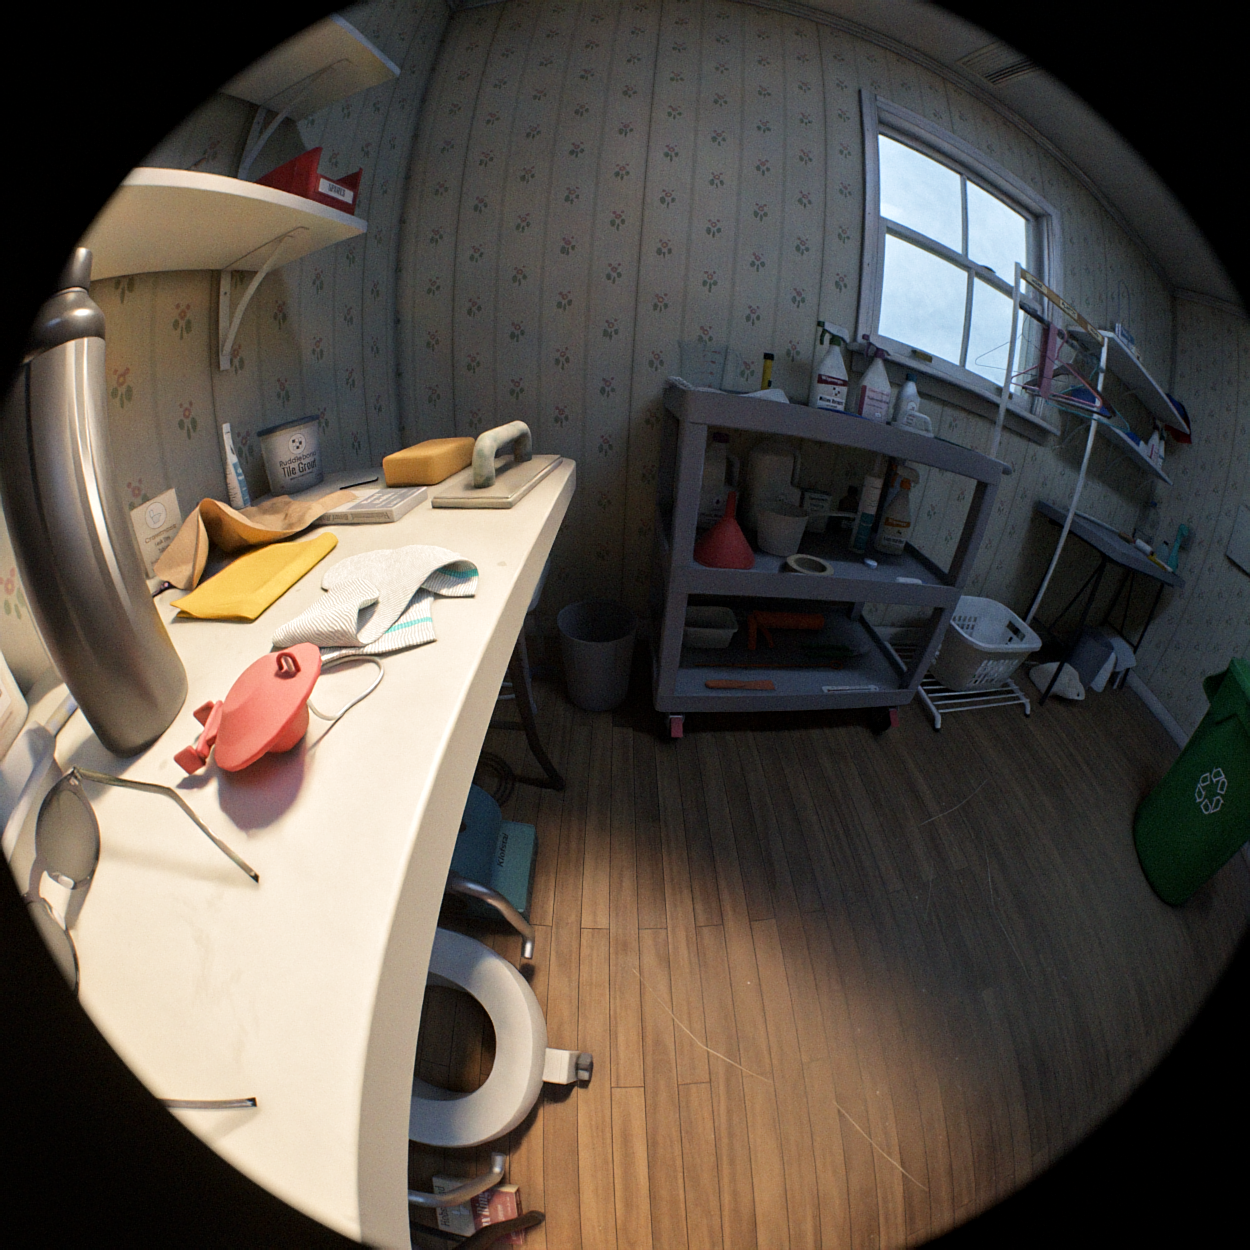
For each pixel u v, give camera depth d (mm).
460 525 382
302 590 266
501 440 452
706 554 904
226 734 112
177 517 292
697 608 1271
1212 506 626
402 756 158
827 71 379
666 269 872
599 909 719
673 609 877
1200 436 597
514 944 632
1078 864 634
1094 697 1270
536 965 601
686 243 827
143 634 114
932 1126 218
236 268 277
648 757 1073
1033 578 1431
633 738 1125
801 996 551
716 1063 448
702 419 667
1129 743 981
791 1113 338
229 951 63
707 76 460
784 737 1148
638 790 983
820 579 845
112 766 90
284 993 61
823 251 817
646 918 708
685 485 735
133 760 102
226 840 98
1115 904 463
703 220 785
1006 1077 239
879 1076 366
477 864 612
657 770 1038
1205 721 429
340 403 746
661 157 663
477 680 214
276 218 210
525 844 748
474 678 209
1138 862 528
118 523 91
